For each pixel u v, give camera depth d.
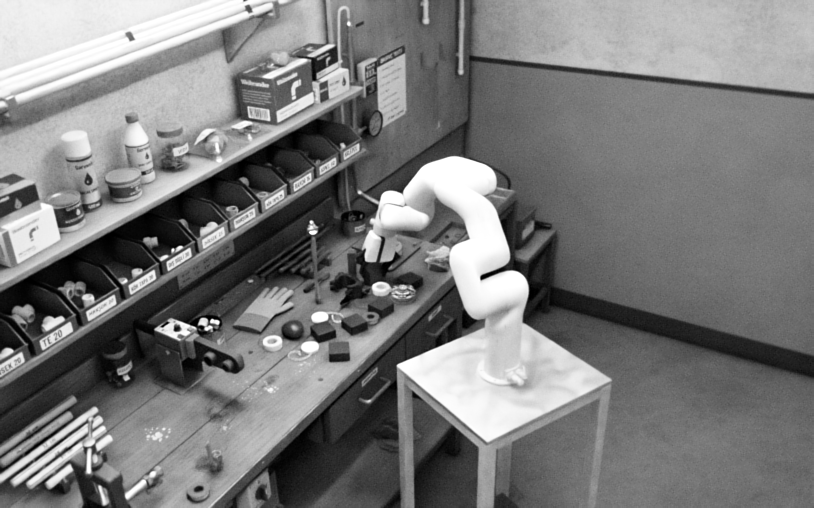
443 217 3.414
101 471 1.756
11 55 1.940
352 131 2.875
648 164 3.521
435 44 3.471
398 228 2.507
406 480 2.540
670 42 3.252
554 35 3.520
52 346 1.984
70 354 2.315
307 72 2.595
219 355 2.218
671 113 3.370
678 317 3.750
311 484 2.948
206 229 2.376
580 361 2.297
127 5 2.177
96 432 2.132
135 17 2.208
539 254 4.048
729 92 3.202
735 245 3.450
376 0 3.037
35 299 2.101
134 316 2.483
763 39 3.052
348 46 2.902
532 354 2.343
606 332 3.901
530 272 4.126
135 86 2.267
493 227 2.115
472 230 2.131
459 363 2.335
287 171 2.754
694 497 2.990
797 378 3.504
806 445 3.165
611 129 3.551
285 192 2.590
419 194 2.312
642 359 3.703
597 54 3.445
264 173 2.616
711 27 3.139
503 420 2.114
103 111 2.199
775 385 3.478
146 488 1.941
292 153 2.704
